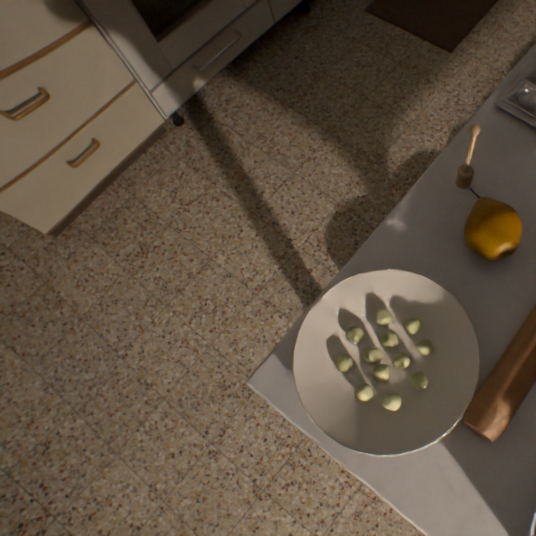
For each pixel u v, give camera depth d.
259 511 1.204
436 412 0.468
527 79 0.617
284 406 0.484
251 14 1.530
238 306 1.403
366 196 1.529
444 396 0.475
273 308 1.399
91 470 1.241
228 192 1.542
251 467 1.243
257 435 1.272
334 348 0.499
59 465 1.248
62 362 1.348
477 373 0.474
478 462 0.463
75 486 1.228
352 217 1.503
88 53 1.179
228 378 1.327
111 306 1.408
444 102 1.658
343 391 0.483
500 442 0.469
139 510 1.205
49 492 1.225
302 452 1.255
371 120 1.636
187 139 1.621
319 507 1.206
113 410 1.298
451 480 0.457
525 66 0.625
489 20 1.800
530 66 0.623
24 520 1.207
